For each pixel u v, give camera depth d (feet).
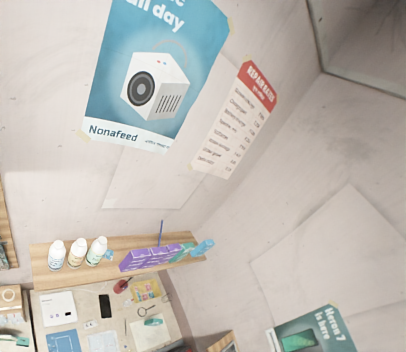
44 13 0.377
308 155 0.626
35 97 0.841
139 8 0.327
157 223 2.430
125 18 0.398
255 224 1.696
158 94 0.857
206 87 0.737
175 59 0.594
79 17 0.411
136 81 0.784
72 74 0.739
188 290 3.269
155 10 0.318
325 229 0.614
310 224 0.811
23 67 0.656
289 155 0.883
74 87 0.818
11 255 2.327
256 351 1.540
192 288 3.154
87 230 2.256
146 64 0.666
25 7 0.330
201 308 2.897
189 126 1.090
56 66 0.683
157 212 2.182
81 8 0.360
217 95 0.774
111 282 3.977
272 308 1.401
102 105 0.943
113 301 3.726
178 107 0.937
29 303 4.764
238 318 2.021
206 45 0.433
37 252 2.198
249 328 1.770
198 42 0.433
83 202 1.793
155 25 0.407
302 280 0.952
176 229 2.719
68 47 0.581
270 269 1.482
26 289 3.720
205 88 0.748
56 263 1.891
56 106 0.920
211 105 0.873
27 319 3.312
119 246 2.409
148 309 3.671
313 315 0.727
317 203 0.672
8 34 0.456
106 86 0.820
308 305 0.824
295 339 0.917
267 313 1.477
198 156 1.389
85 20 0.428
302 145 0.656
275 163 1.133
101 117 1.024
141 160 1.412
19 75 0.696
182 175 1.626
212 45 0.416
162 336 3.359
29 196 1.580
